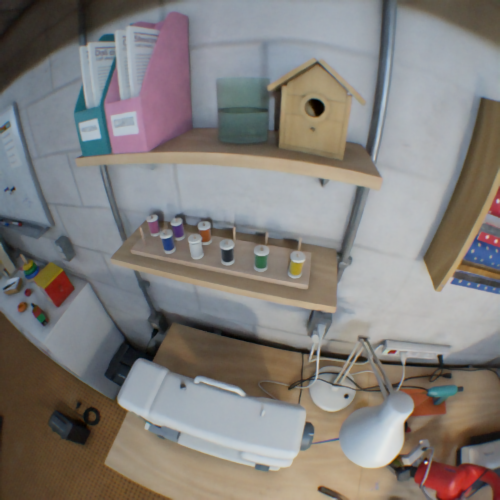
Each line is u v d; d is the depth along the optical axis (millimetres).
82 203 674
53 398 1149
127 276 868
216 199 545
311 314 720
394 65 260
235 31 292
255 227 568
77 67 365
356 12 217
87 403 1189
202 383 458
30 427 923
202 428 380
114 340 1258
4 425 844
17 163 611
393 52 230
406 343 690
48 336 766
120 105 271
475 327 562
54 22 266
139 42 228
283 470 510
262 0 241
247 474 503
